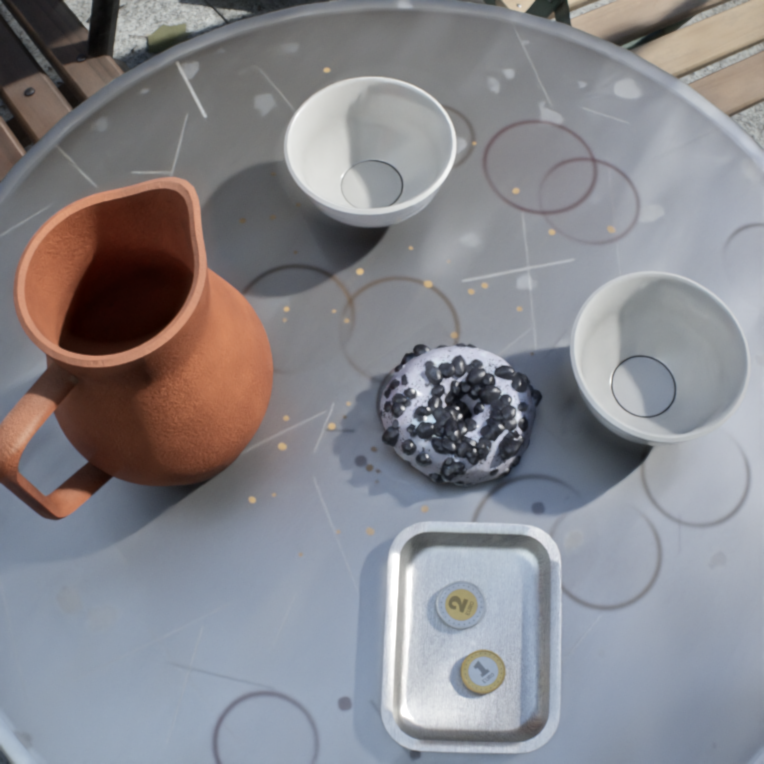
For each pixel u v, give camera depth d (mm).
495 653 517
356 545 547
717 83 1004
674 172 632
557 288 602
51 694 517
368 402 577
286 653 525
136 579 541
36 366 589
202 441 476
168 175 637
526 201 625
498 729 507
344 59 670
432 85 660
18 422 410
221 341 457
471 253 612
